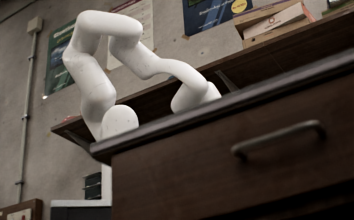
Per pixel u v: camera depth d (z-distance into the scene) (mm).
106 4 2554
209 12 2110
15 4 3141
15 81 2737
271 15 1649
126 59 1402
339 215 587
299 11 1578
